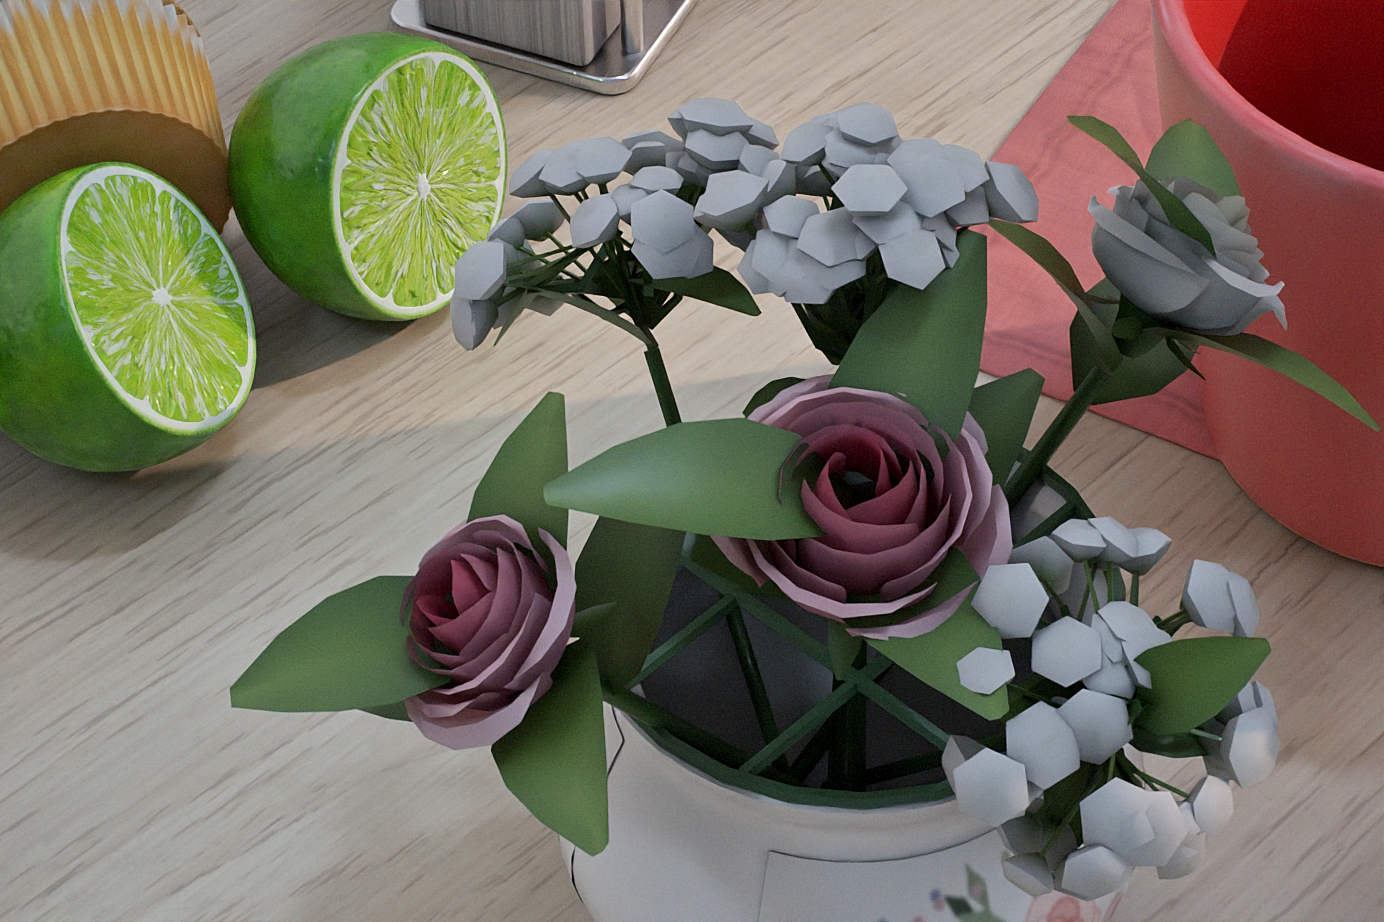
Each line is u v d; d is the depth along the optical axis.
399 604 0.409
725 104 0.455
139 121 0.575
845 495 0.411
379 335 0.605
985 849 0.441
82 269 0.552
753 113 0.647
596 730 0.392
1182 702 0.397
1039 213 0.624
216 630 0.555
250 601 0.559
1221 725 0.408
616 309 0.468
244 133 0.585
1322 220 0.493
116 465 0.563
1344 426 0.529
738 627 0.472
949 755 0.404
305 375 0.598
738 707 0.512
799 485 0.407
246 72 0.660
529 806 0.393
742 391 0.593
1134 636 0.399
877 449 0.406
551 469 0.407
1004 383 0.433
